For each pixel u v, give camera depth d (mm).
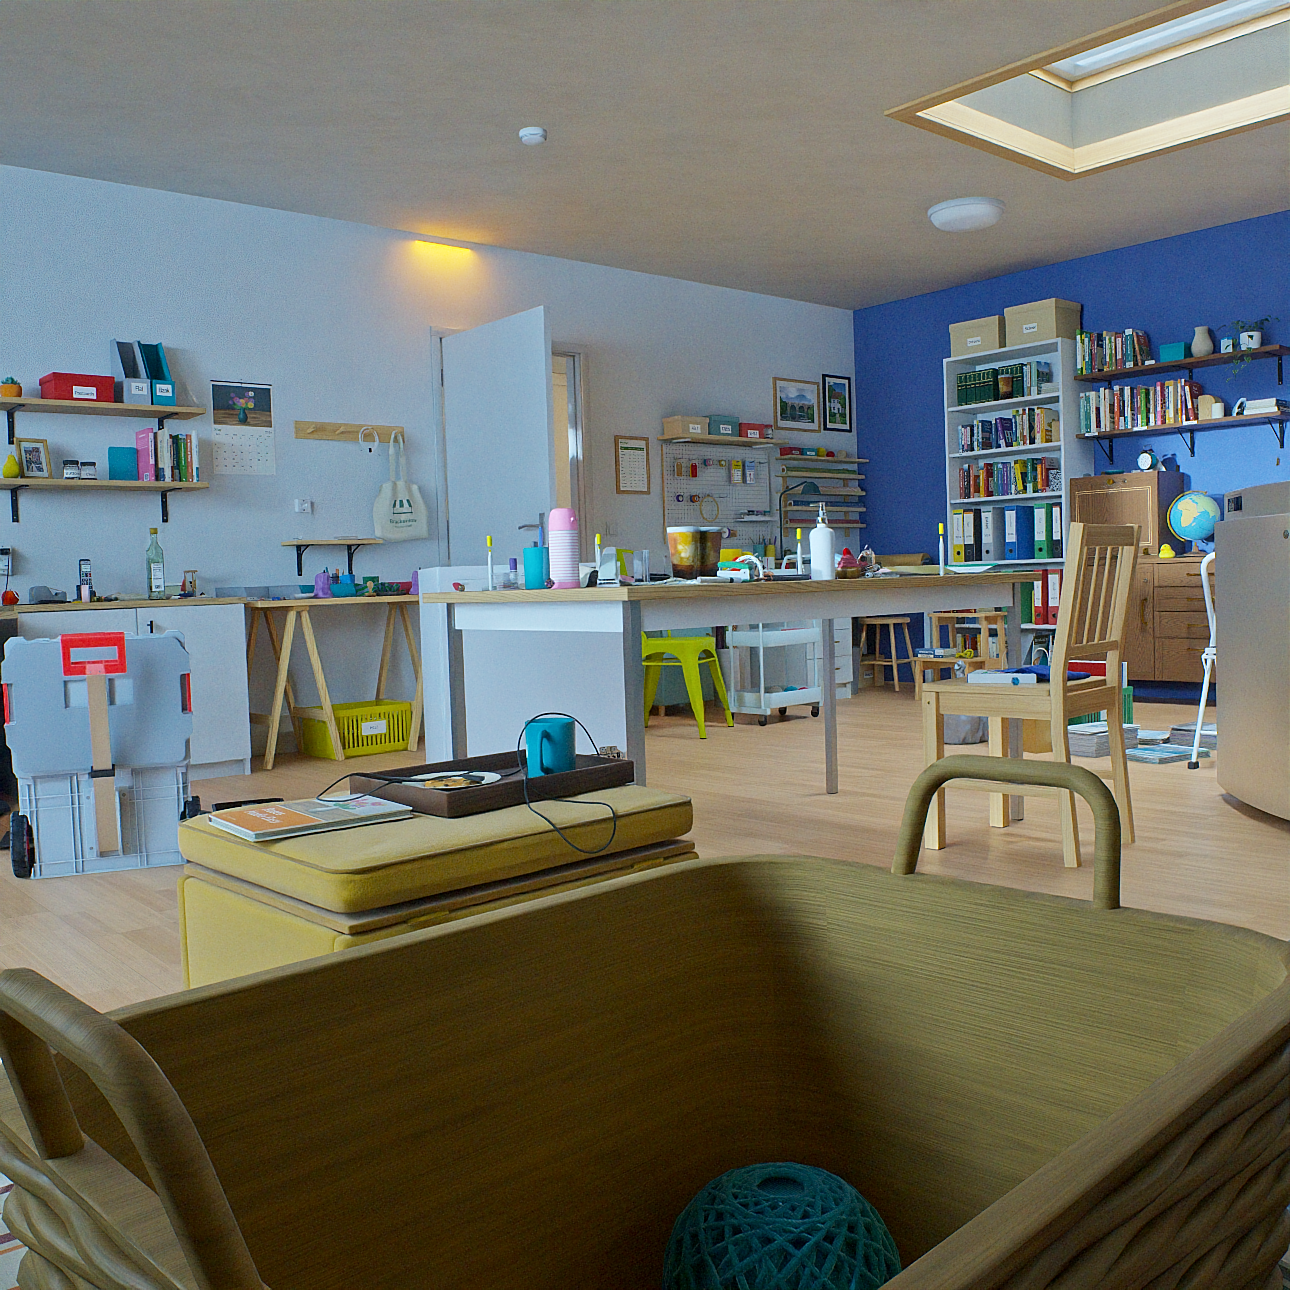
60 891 3135
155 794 3394
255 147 4873
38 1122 267
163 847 3406
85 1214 266
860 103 4638
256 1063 389
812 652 7169
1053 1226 234
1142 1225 275
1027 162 5313
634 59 4180
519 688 3911
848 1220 441
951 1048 483
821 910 531
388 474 6093
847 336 8334
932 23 3958
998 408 7387
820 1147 524
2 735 4763
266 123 4625
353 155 5017
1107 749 4824
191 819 1792
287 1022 398
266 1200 387
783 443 7639
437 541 6281
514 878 1671
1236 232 6368
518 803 1778
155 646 3290
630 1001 502
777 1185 467
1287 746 3311
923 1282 213
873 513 8335
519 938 467
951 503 7479
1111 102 5330
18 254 4963
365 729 5535
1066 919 451
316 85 4292
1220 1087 294
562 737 1908
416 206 5736
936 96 4539
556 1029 475
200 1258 204
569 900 486
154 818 3394
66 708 3224
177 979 2390
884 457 8236
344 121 4642
